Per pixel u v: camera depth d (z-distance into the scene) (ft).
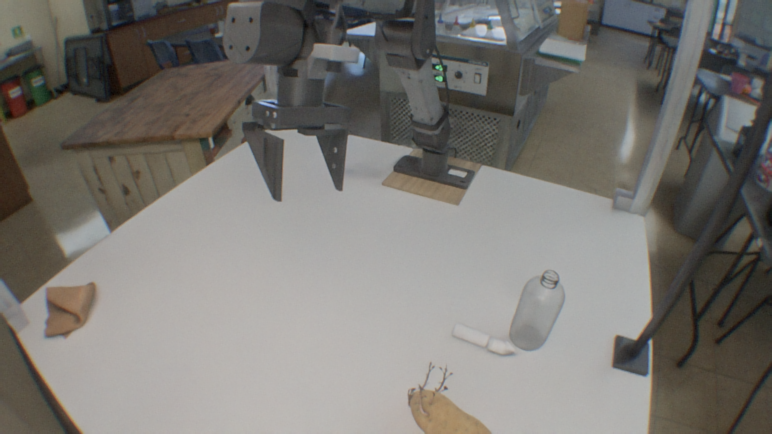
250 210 2.673
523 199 2.741
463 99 6.352
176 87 5.575
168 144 4.266
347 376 1.644
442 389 1.582
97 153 4.310
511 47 5.463
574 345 1.721
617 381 1.528
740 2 16.441
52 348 1.616
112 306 1.910
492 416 1.461
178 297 1.999
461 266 2.206
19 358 3.603
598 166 8.423
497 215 2.591
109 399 1.438
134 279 2.096
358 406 1.522
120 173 4.520
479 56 5.796
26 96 14.875
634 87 13.886
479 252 2.298
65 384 1.455
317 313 1.941
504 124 6.222
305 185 2.925
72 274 2.097
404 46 1.922
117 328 1.786
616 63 17.111
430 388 1.588
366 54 6.993
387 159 3.230
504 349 1.673
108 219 4.989
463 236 2.421
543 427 1.396
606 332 1.764
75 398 1.405
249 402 1.517
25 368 3.551
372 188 2.877
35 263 5.788
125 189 4.678
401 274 2.165
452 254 2.290
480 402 1.520
